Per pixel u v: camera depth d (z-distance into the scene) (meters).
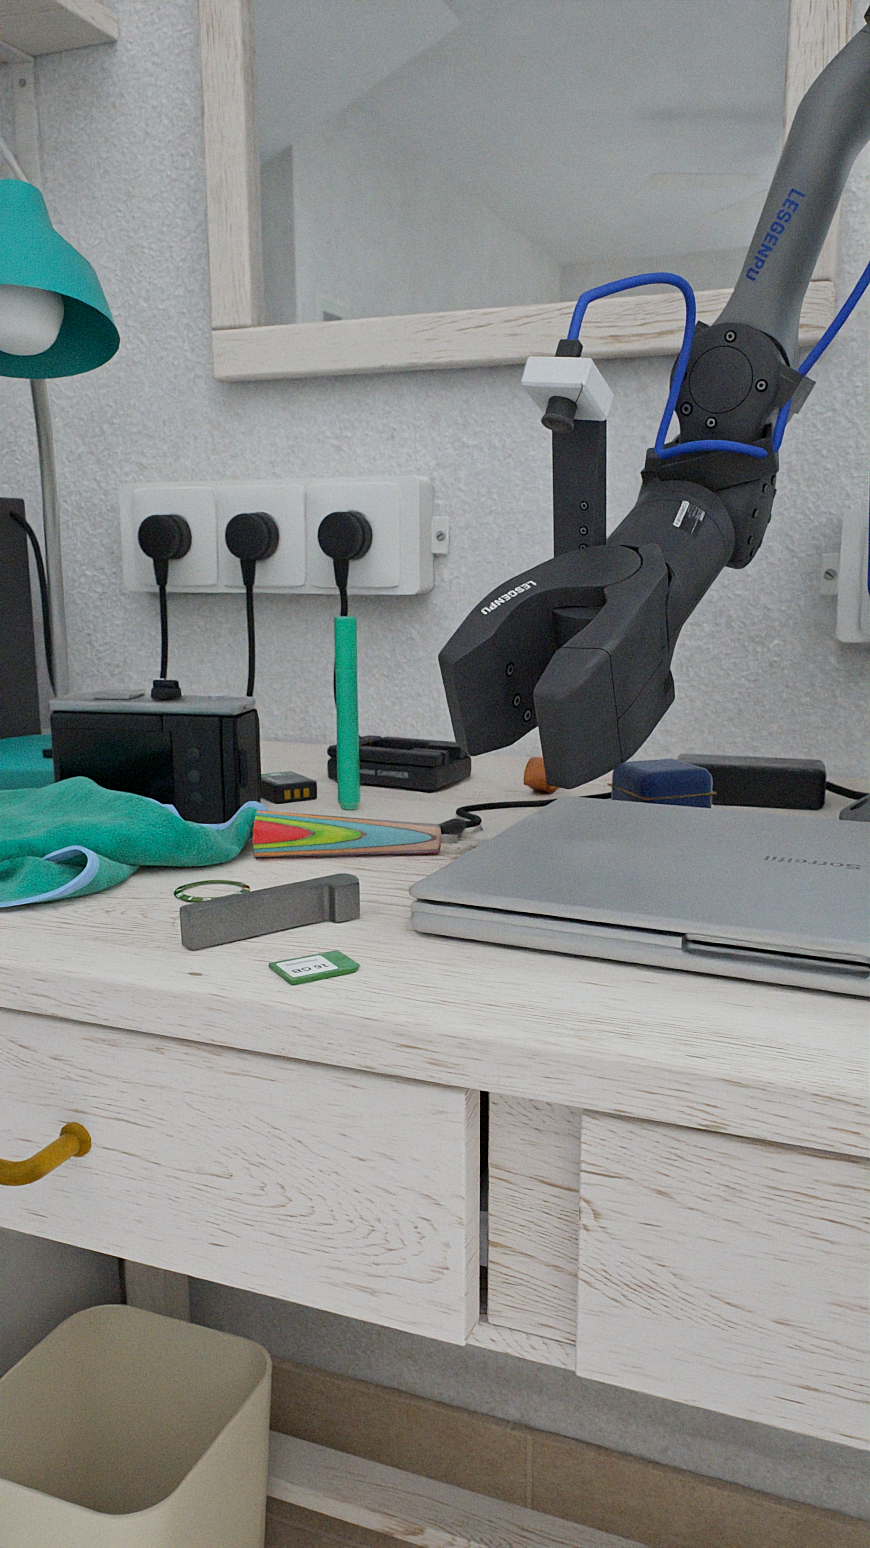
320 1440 1.192
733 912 0.483
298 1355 1.197
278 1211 0.483
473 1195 0.458
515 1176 0.461
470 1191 0.455
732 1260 0.413
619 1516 1.078
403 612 1.000
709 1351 0.423
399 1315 0.471
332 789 0.851
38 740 0.935
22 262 0.705
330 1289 0.481
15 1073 0.523
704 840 0.601
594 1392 1.076
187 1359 1.014
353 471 0.992
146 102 0.998
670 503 0.677
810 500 0.864
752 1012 0.442
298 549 0.985
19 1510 0.840
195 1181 0.497
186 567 1.028
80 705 0.741
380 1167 0.461
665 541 0.651
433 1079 0.437
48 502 0.909
